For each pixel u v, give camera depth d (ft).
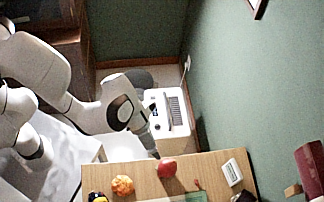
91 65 6.496
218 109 4.744
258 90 3.139
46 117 3.802
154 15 6.292
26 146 2.807
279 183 2.681
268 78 2.859
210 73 5.041
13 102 2.325
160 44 7.196
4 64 1.583
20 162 3.343
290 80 2.406
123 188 3.033
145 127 2.761
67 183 3.295
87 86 5.861
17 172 3.286
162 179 3.222
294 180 2.373
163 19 6.442
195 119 6.524
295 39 2.229
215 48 4.609
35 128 3.687
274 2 2.492
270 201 2.878
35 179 3.268
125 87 2.527
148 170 3.274
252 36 3.140
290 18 2.254
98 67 7.589
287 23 2.322
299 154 1.786
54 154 3.499
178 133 4.886
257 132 3.238
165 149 5.258
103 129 2.378
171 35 6.957
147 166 3.302
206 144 5.685
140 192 3.113
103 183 3.138
